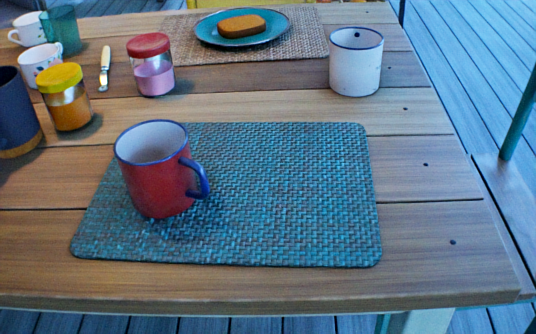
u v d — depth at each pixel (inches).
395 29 36.27
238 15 38.41
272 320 49.44
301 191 21.95
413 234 19.75
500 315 47.91
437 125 25.86
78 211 21.74
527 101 36.63
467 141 72.11
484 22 109.28
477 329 46.87
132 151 21.46
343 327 48.32
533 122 75.56
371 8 39.95
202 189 19.76
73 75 25.25
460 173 22.63
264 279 18.34
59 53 31.74
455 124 75.81
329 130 25.62
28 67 30.41
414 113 26.87
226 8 41.32
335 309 17.92
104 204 21.83
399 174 22.79
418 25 107.91
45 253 19.72
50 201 22.37
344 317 49.27
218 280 18.38
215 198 21.84
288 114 27.30
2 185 23.51
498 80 86.83
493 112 78.23
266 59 32.59
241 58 32.88
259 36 35.18
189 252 19.36
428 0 121.33
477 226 19.87
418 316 21.14
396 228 20.07
